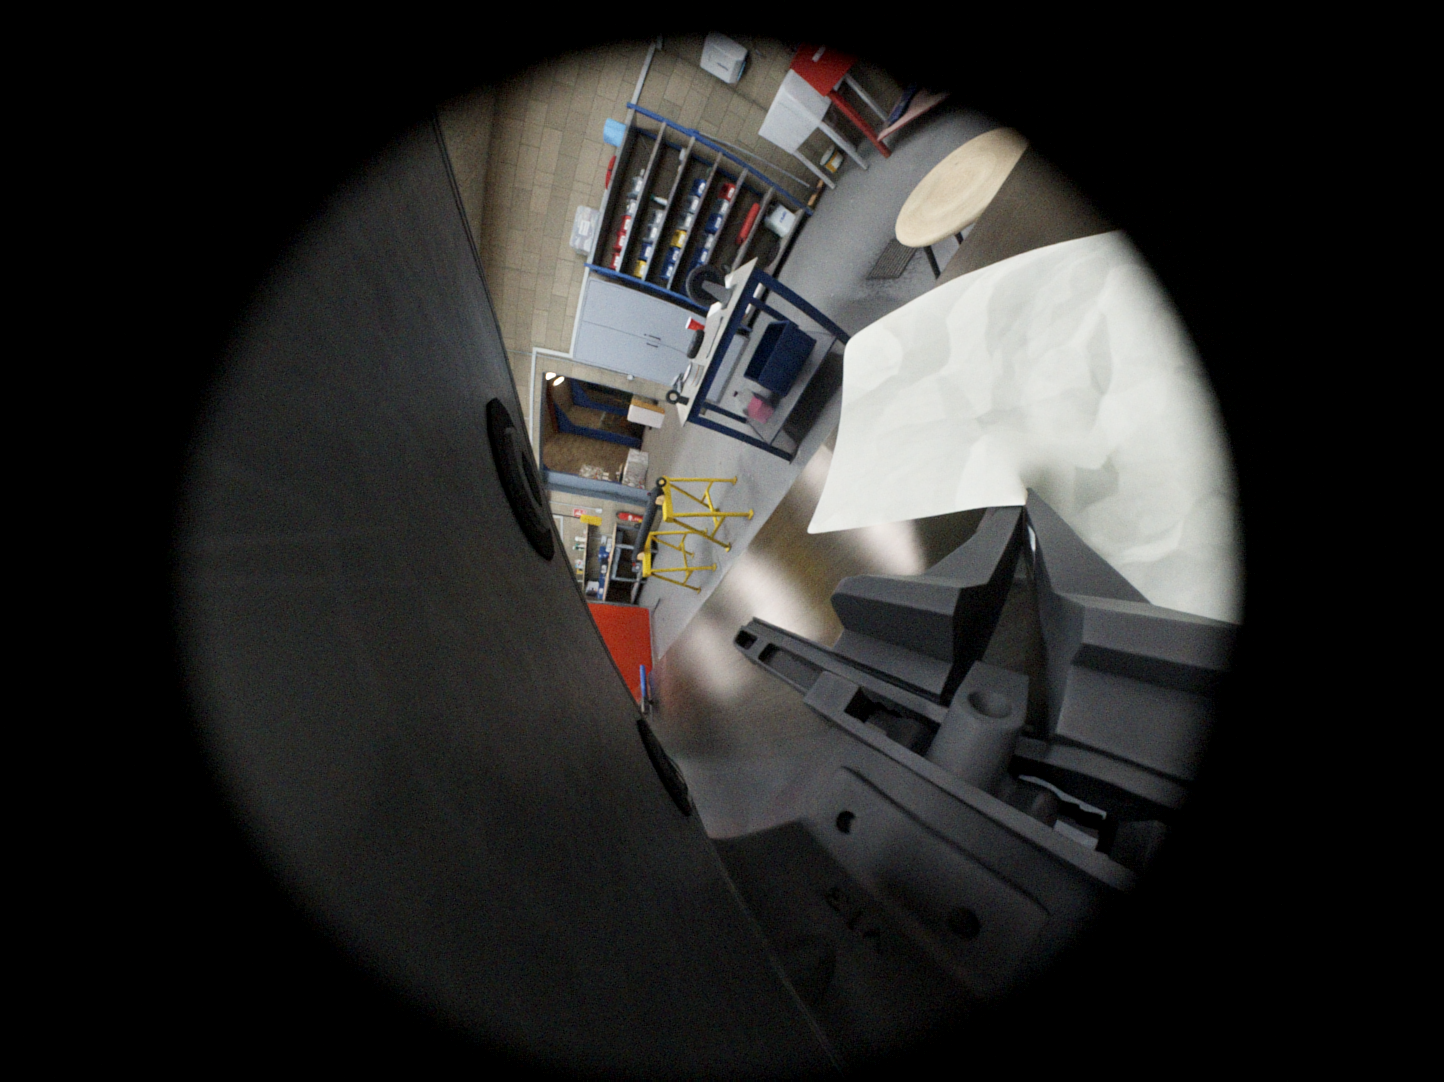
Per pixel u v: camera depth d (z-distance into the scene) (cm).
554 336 214.4
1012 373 6.0
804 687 7.0
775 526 27.3
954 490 6.6
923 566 12.6
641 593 593.4
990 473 5.5
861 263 89.5
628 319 193.5
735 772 26.6
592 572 585.6
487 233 108.1
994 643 8.4
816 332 107.6
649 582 520.9
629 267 172.7
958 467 6.8
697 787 34.7
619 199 116.1
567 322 205.9
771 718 23.2
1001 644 8.0
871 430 12.4
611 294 170.1
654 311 191.4
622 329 200.7
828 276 116.0
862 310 95.5
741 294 75.6
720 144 82.7
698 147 84.5
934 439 8.7
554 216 115.6
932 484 7.6
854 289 98.0
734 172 104.3
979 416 7.4
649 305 185.7
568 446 1024.4
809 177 104.0
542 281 163.1
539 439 315.5
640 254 160.9
